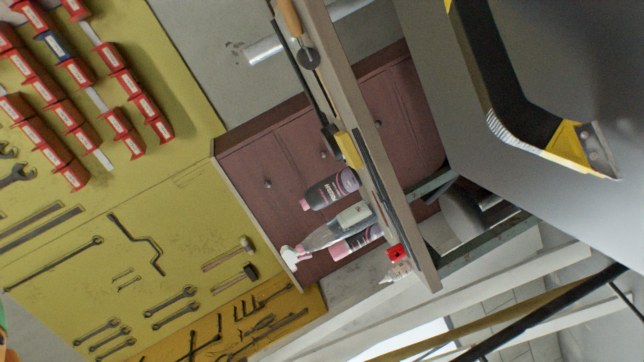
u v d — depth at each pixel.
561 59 0.314
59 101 1.717
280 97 1.997
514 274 1.732
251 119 1.962
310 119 1.727
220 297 2.332
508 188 0.508
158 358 2.201
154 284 2.184
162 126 1.723
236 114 1.970
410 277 1.940
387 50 1.932
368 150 0.804
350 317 1.934
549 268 1.740
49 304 2.065
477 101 0.467
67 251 1.985
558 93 0.337
